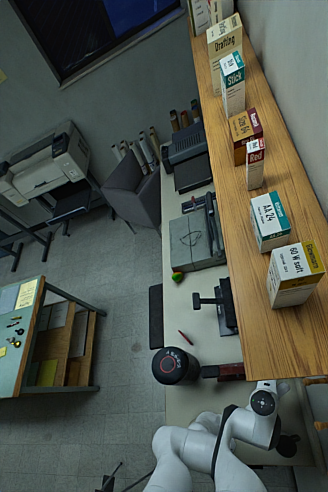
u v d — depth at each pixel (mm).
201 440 559
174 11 1728
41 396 2409
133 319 2354
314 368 335
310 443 763
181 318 1130
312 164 440
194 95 2188
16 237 3189
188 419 940
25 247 3676
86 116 2285
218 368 834
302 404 786
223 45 585
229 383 936
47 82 2020
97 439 2003
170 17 1712
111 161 2741
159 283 2409
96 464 1923
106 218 3182
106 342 2368
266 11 553
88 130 2406
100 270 2820
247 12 724
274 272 314
